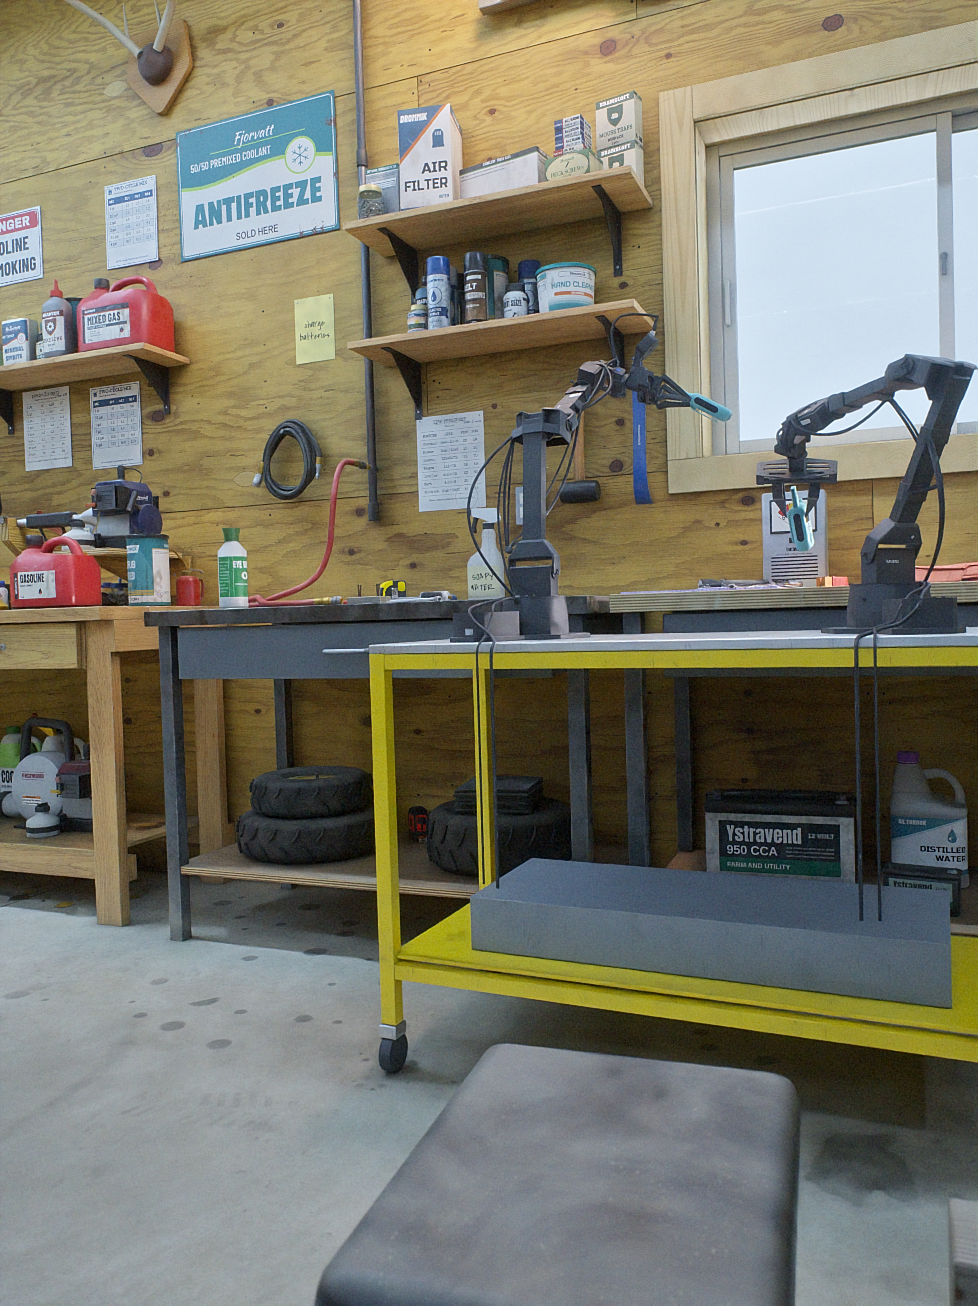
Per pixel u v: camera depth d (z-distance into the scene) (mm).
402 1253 614
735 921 1655
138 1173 1533
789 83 2533
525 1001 2170
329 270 3077
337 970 2397
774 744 2625
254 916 2859
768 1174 690
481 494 2911
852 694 2547
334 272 3071
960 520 2438
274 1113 1708
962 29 2381
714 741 2684
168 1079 1848
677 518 2699
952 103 2544
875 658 1439
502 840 2402
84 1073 1883
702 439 2665
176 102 3270
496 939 1831
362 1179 1499
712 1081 826
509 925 1819
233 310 3216
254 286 3182
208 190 3230
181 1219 1411
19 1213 1437
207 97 3224
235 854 2770
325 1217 1406
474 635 1791
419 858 2661
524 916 1806
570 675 2212
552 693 2853
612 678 2784
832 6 2504
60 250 3479
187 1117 1703
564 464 2814
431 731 3003
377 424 3034
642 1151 722
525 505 1942
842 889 1823
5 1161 1579
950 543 2448
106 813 2800
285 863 2635
